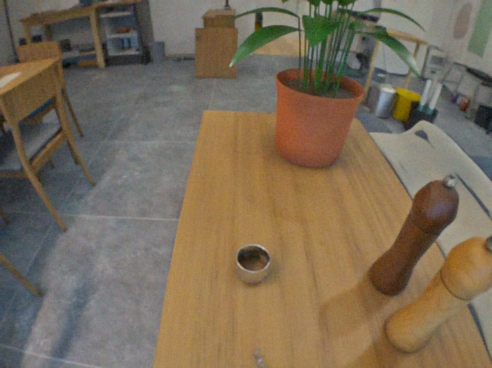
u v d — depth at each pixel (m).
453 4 3.351
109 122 2.356
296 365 0.274
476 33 3.009
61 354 0.924
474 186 0.529
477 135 2.560
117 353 0.961
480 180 0.527
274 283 0.354
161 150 2.022
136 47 3.888
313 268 0.372
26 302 1.070
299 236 0.414
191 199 0.467
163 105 2.619
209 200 0.467
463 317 0.304
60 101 1.300
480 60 3.034
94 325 1.038
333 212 0.454
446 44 3.710
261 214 0.447
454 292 0.206
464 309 0.313
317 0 0.458
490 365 0.249
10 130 1.361
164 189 1.699
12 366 0.844
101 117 2.434
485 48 2.897
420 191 0.266
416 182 0.624
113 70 3.540
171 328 0.303
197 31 2.943
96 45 3.417
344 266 0.374
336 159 0.553
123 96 2.806
